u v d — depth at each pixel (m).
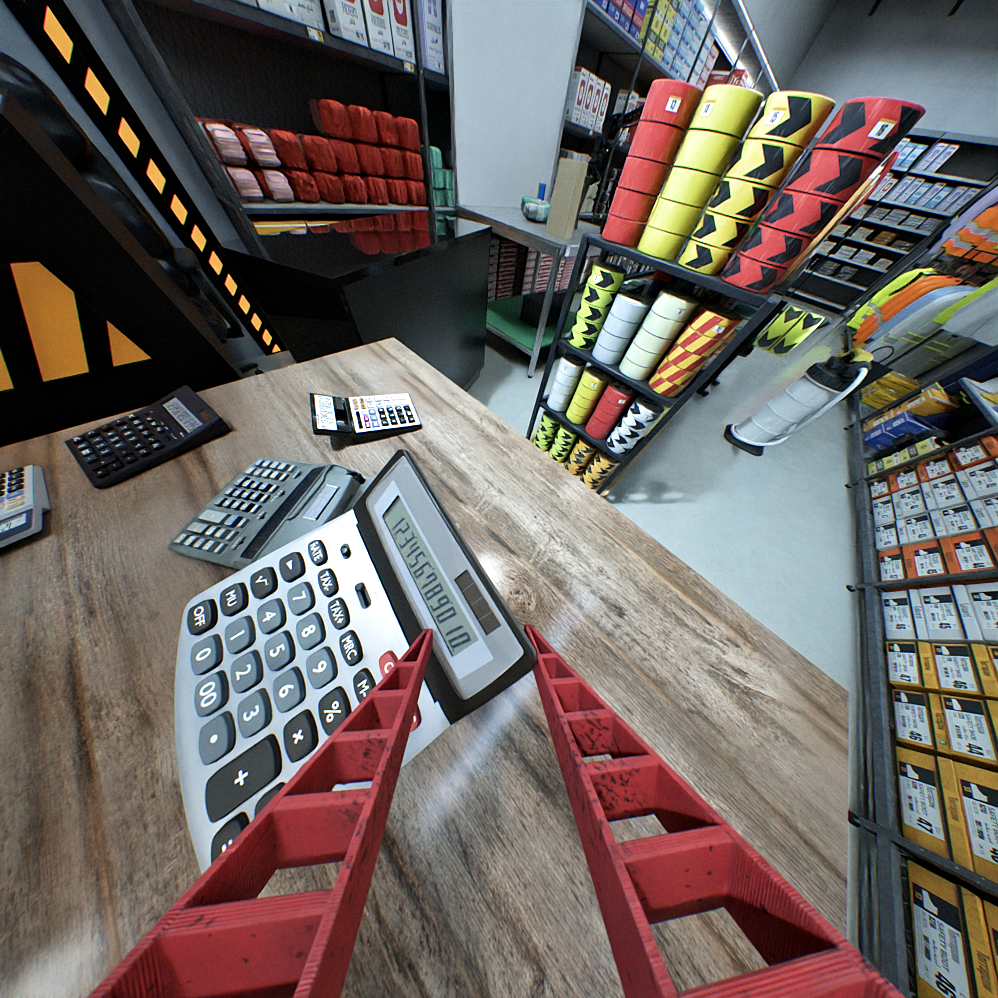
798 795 0.263
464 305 1.255
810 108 0.387
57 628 0.262
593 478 1.247
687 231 0.576
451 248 0.982
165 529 0.335
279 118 1.193
